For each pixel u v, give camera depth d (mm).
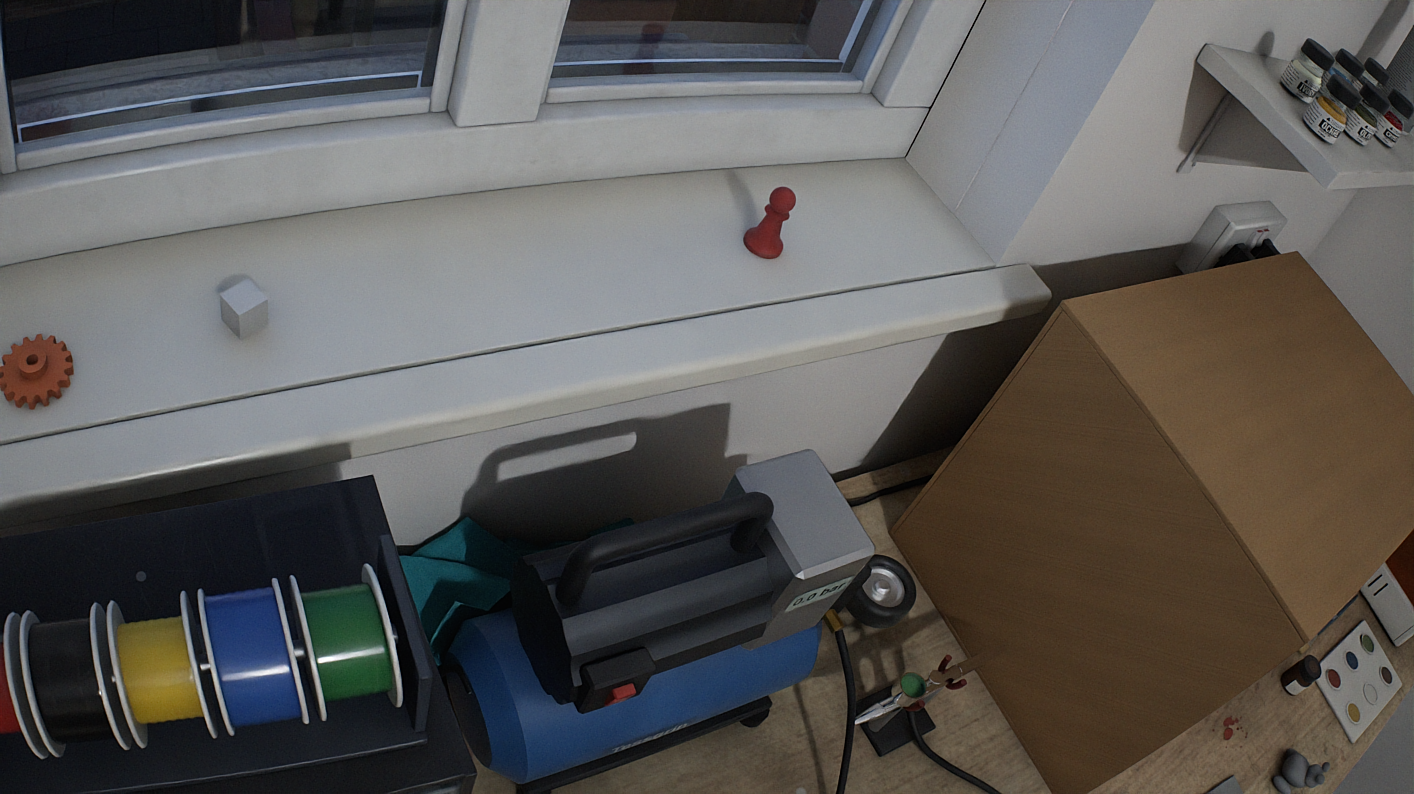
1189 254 945
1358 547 601
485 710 553
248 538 397
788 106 720
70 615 340
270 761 331
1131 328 679
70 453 418
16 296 463
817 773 701
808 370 750
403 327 543
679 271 644
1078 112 669
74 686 272
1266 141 720
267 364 496
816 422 827
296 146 536
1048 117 694
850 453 914
